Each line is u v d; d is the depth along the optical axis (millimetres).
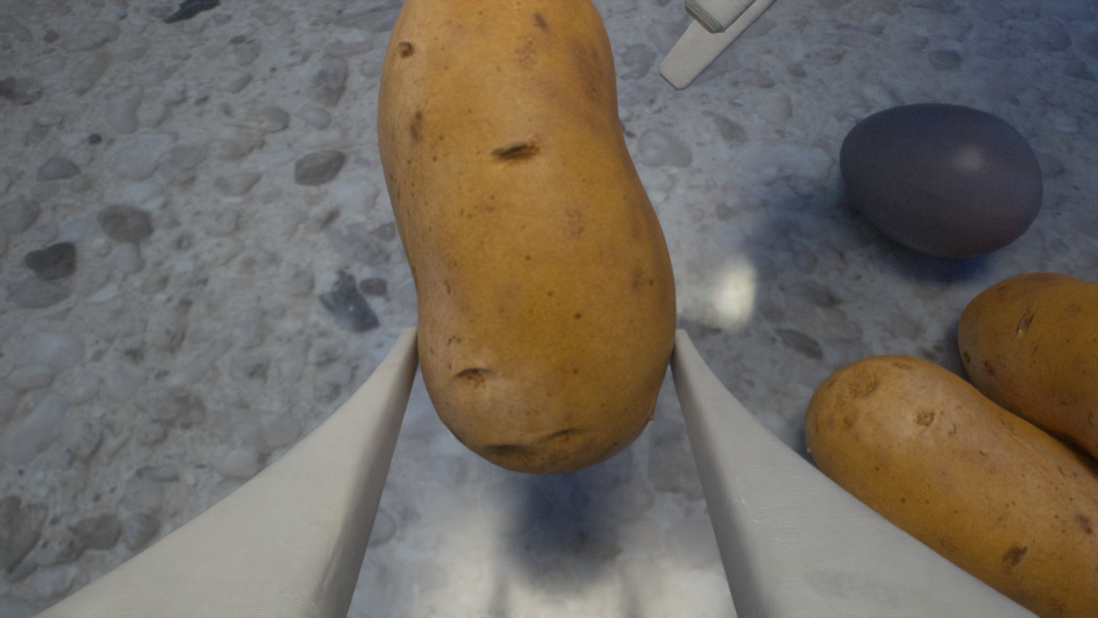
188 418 282
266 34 388
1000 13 381
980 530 205
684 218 322
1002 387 240
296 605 91
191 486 269
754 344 292
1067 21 377
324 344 297
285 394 286
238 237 324
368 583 251
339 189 335
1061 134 340
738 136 344
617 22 384
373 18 391
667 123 349
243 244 322
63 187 340
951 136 267
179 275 315
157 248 322
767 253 312
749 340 292
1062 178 328
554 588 249
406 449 274
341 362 292
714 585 248
